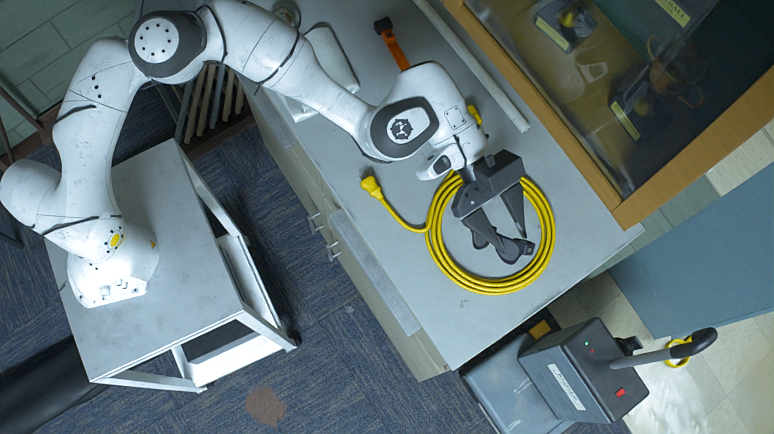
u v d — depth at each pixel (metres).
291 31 0.904
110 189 0.922
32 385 1.917
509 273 1.258
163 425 2.017
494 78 1.402
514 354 1.962
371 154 1.024
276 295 2.167
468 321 1.228
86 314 1.203
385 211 1.299
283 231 2.241
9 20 1.713
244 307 1.234
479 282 1.236
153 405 2.038
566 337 1.503
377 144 0.943
